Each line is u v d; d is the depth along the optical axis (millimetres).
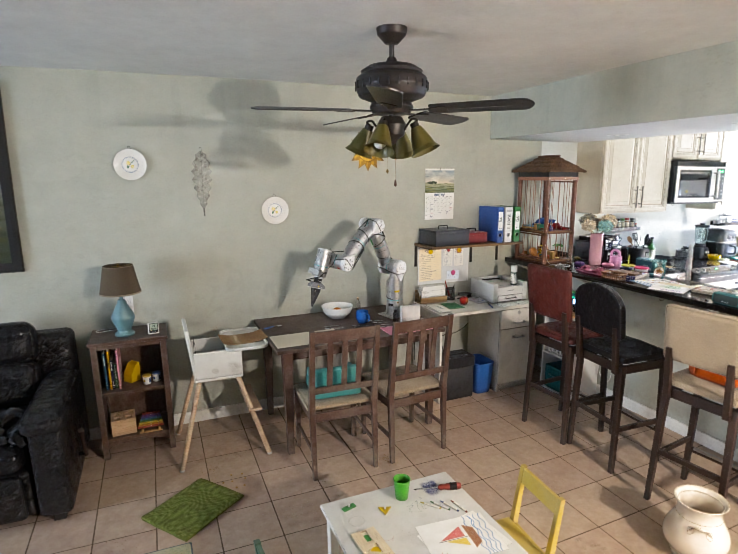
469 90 3950
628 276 3594
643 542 2464
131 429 3289
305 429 3635
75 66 2963
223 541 2501
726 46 2475
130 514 2700
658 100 2848
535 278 3396
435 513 1985
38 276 3172
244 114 3487
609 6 1974
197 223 3499
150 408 3574
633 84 2987
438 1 1932
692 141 4865
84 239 3238
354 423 3512
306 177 3744
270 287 3792
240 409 3865
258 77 3391
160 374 3363
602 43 2532
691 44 2525
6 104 2937
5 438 2464
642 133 3691
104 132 3170
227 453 3316
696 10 2002
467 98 4155
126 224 3321
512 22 2196
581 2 1932
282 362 3169
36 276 3167
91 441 3459
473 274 4509
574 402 3322
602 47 2611
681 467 3108
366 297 4128
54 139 3068
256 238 3682
